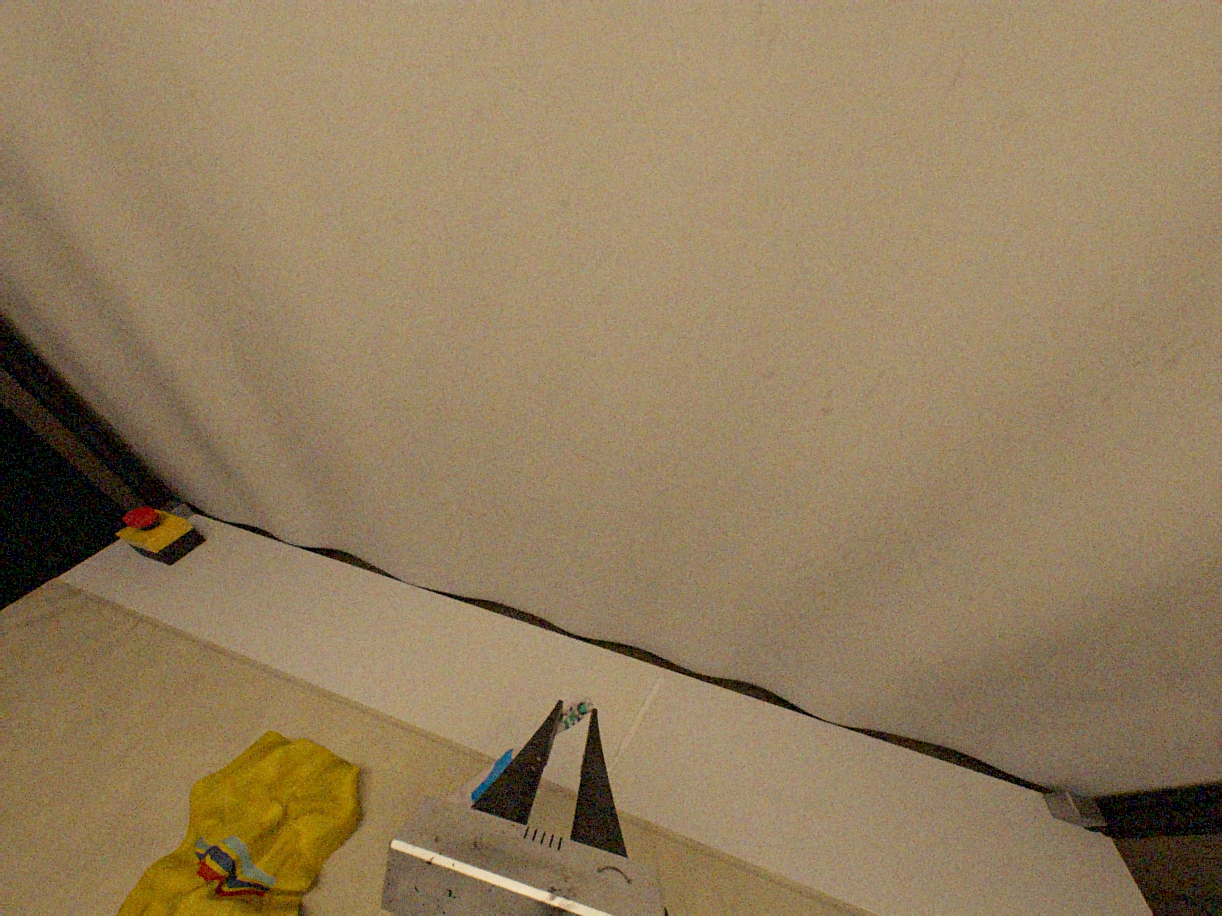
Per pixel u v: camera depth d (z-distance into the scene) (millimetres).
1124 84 138
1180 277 163
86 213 320
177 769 422
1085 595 266
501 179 219
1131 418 203
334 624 556
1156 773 376
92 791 404
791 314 219
